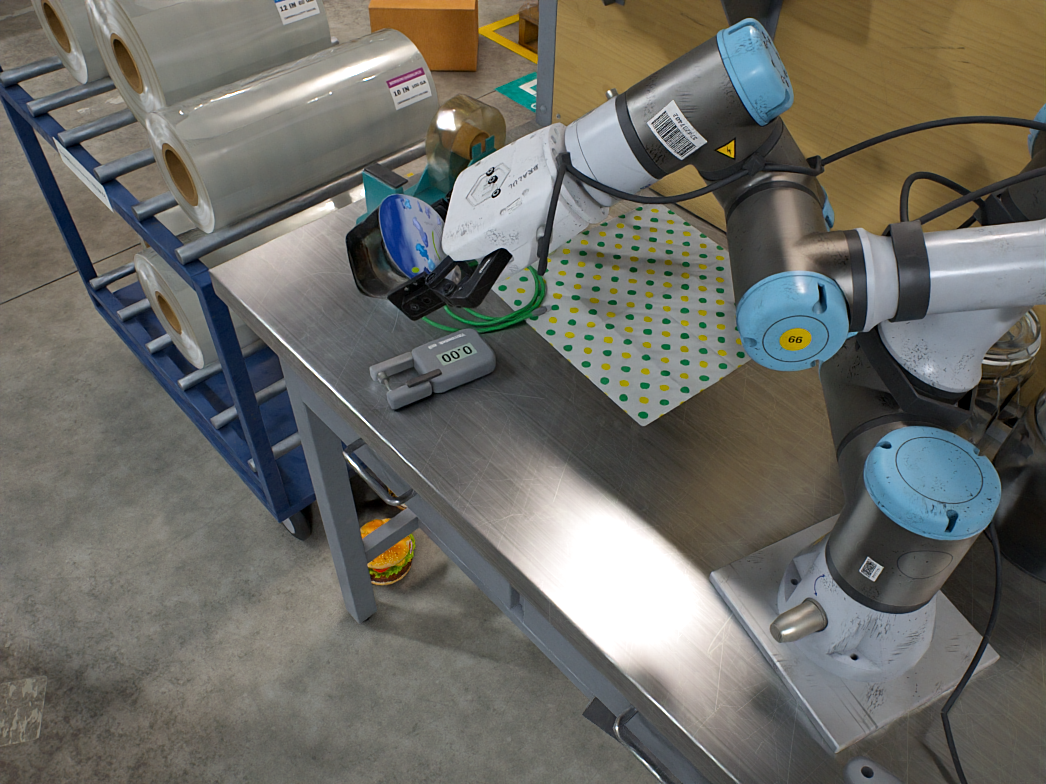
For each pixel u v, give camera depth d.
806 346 0.507
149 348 1.800
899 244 0.499
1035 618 0.772
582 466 0.879
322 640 1.658
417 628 1.679
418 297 0.643
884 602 0.661
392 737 1.536
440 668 1.625
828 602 0.696
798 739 0.695
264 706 1.569
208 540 1.804
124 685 1.589
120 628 1.666
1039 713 0.713
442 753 1.519
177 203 1.340
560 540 0.819
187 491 1.887
